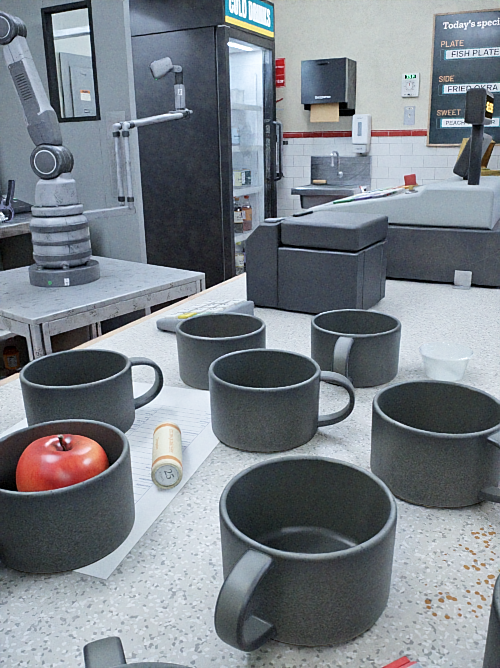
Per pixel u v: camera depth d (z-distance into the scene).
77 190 2.607
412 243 1.113
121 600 0.357
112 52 2.325
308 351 0.777
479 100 1.000
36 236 1.649
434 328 0.858
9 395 0.659
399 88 3.724
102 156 2.493
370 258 0.917
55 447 0.423
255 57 3.645
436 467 0.426
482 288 1.080
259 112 3.739
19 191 2.765
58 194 1.623
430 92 3.631
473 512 0.434
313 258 0.902
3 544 0.376
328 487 0.395
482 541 0.402
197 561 0.391
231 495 0.364
